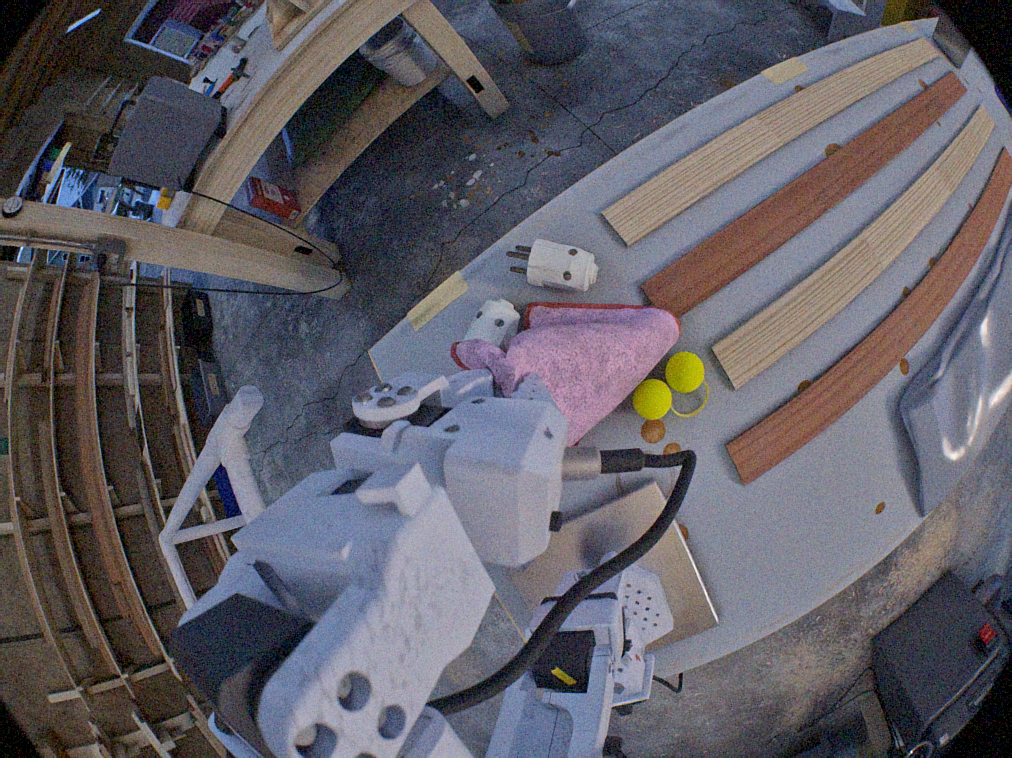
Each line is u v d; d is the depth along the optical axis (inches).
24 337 32.79
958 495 17.18
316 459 62.23
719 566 9.42
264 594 2.49
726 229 9.19
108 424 53.04
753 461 8.99
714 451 9.69
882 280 6.82
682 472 4.07
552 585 11.35
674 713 35.00
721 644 9.04
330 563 2.16
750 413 9.22
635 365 8.44
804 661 27.27
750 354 9.06
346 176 59.86
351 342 57.86
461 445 3.55
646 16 35.22
